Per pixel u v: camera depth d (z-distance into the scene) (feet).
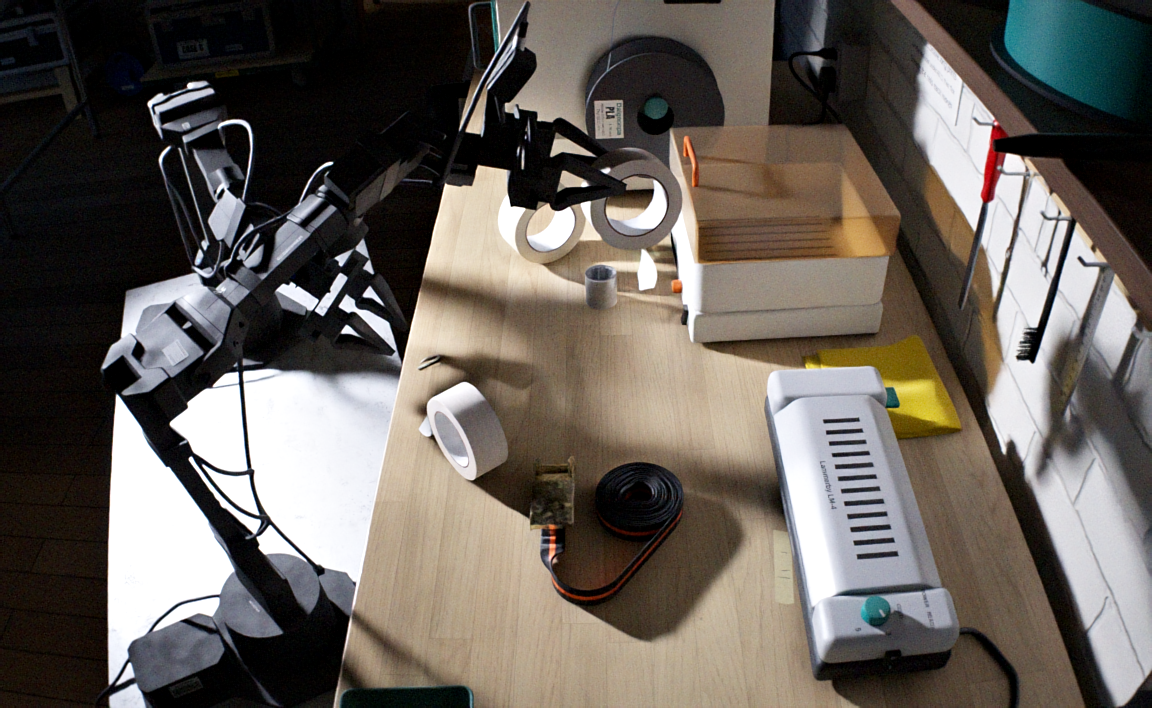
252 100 13.775
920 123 4.048
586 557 3.008
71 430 7.977
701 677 2.619
